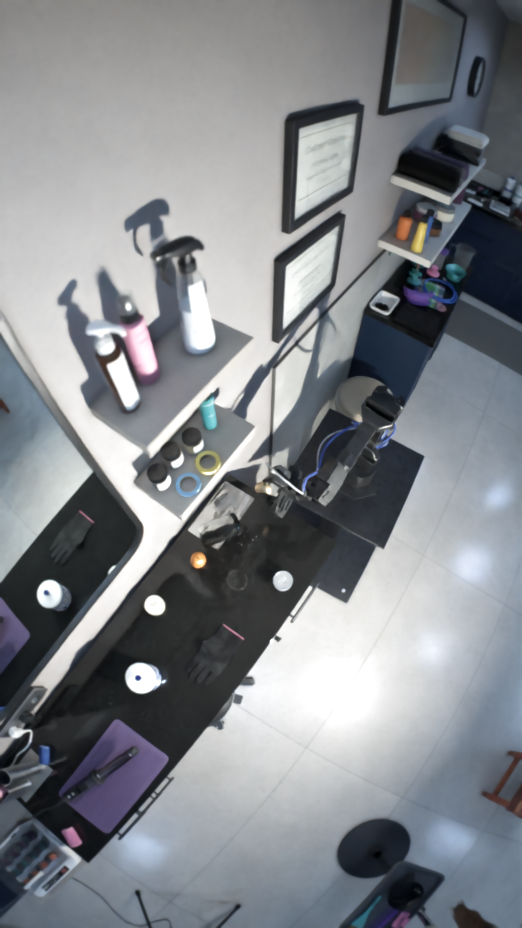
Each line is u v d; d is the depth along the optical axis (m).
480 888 1.069
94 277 0.510
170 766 0.954
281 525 1.330
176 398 0.655
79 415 0.644
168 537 1.278
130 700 1.052
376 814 1.406
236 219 0.701
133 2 0.238
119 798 0.888
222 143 0.536
